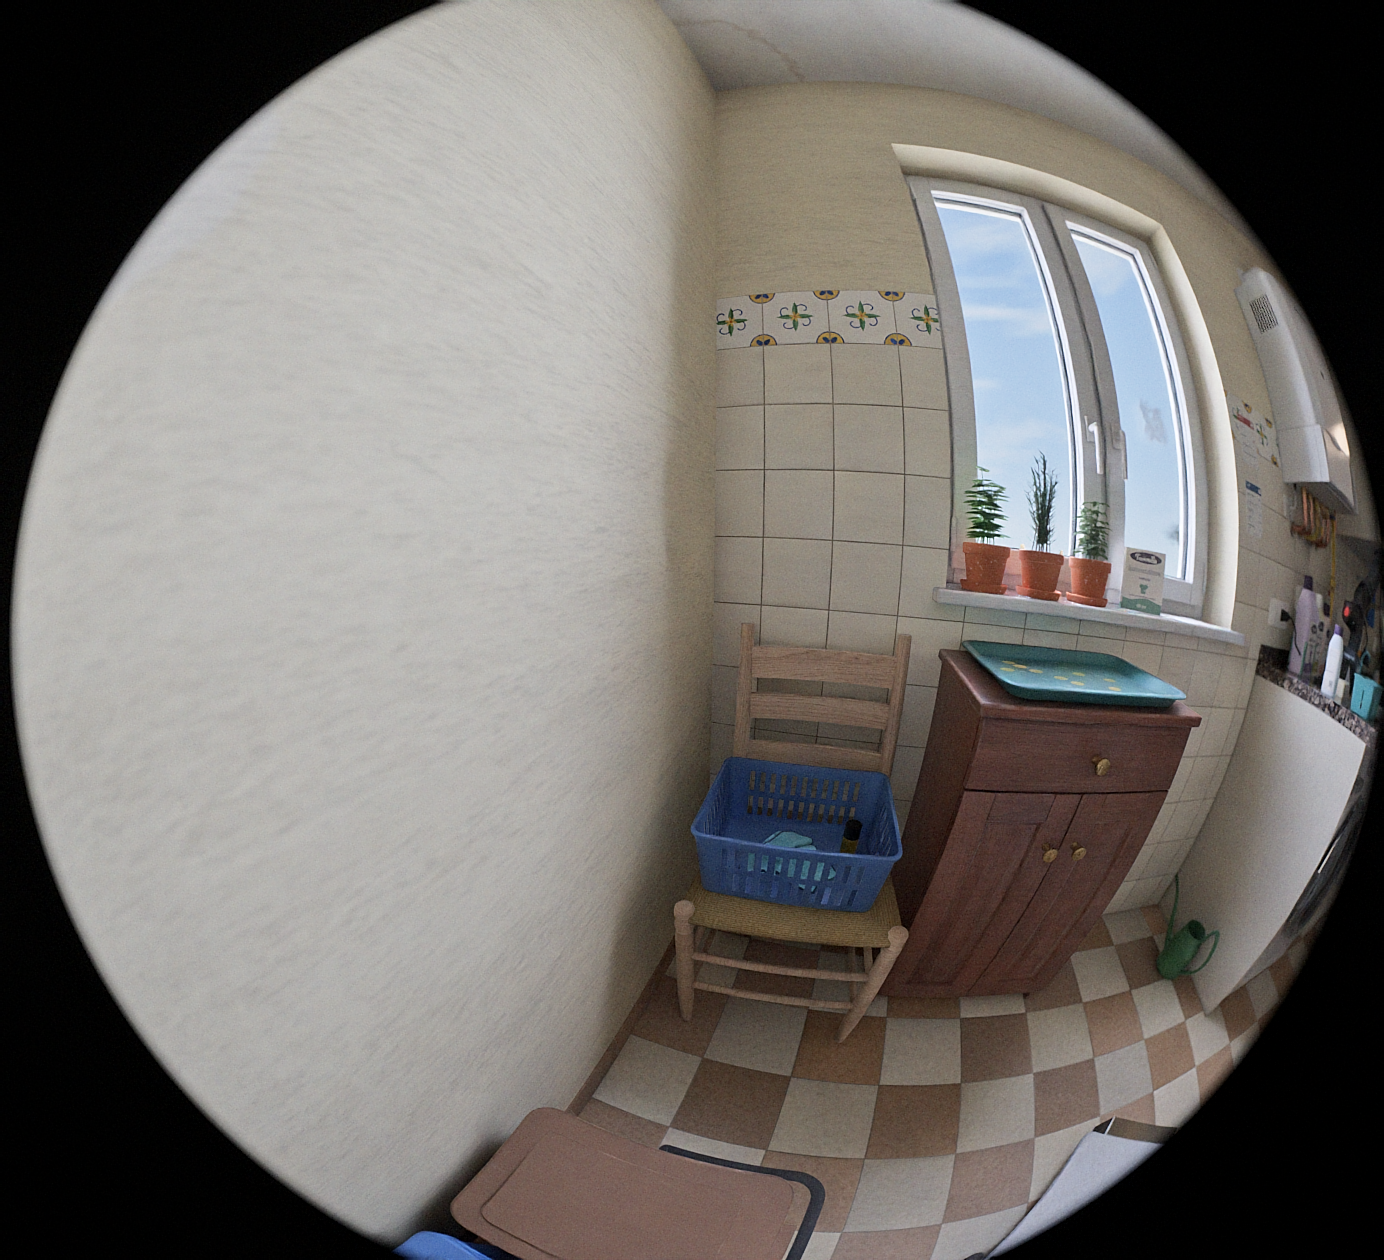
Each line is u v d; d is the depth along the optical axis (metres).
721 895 0.656
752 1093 0.513
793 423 0.818
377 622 0.240
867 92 0.402
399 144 0.095
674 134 0.443
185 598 0.103
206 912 0.082
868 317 0.699
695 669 0.889
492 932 0.341
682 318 0.642
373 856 0.226
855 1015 0.578
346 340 0.163
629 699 0.620
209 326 0.064
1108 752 0.446
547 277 0.321
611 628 0.554
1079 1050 0.338
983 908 0.570
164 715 0.088
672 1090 0.524
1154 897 0.634
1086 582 0.652
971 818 0.552
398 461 0.235
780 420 0.825
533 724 0.416
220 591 0.126
